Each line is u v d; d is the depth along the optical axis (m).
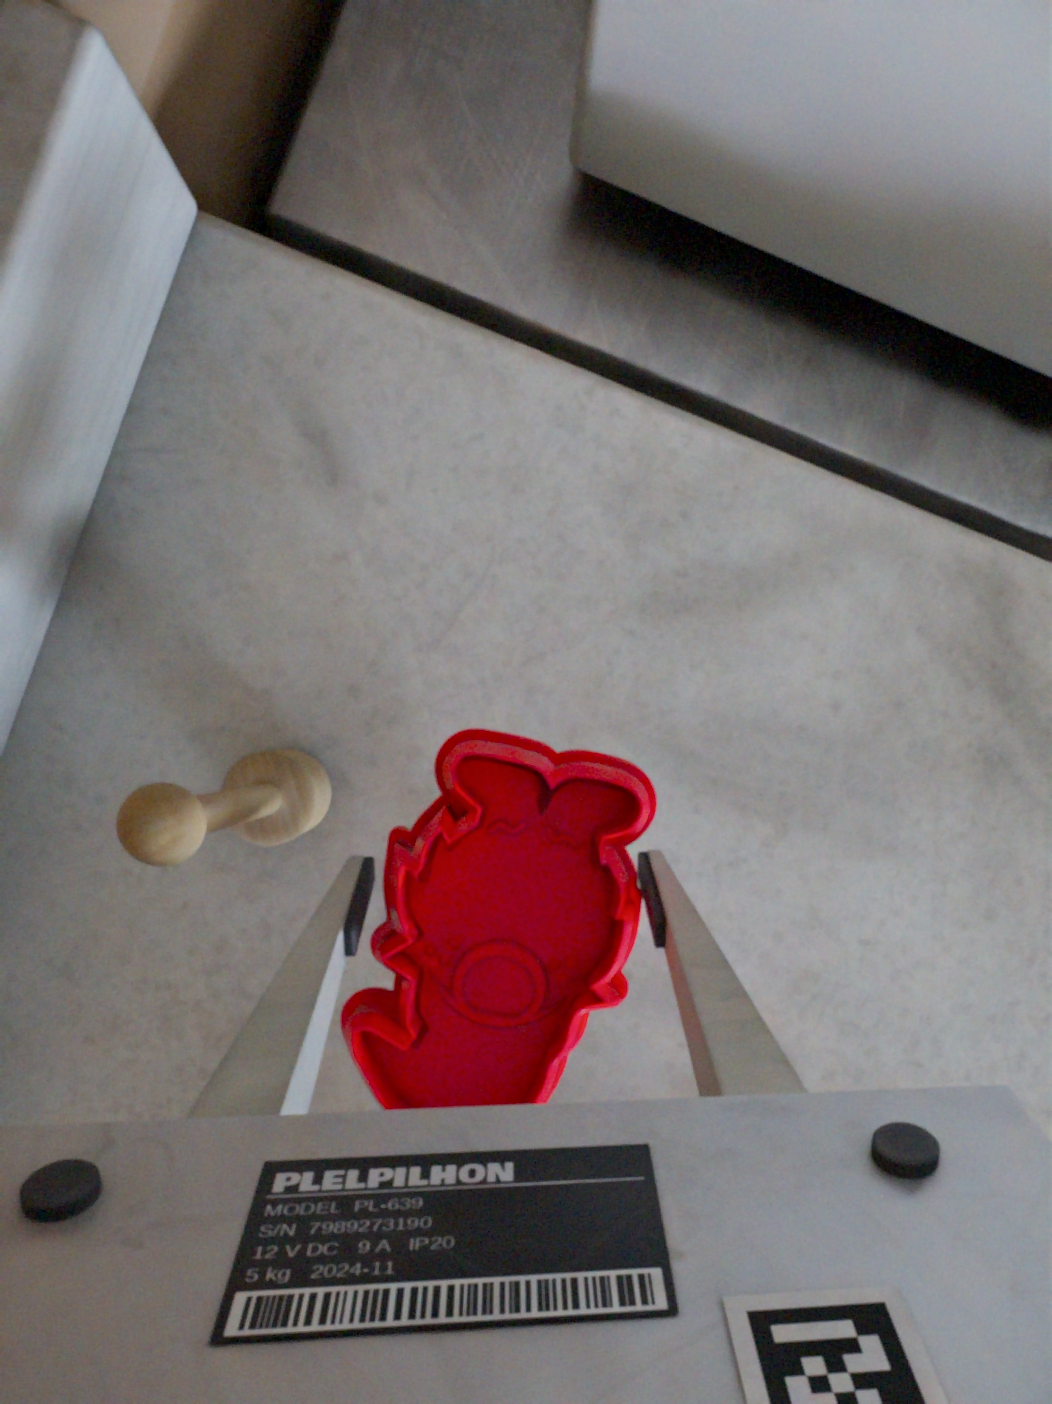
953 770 0.295
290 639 0.271
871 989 0.294
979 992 0.298
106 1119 0.270
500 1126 0.105
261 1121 0.105
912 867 0.294
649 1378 0.080
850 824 0.292
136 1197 0.095
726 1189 0.098
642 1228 0.093
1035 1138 0.106
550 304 0.355
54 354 0.220
